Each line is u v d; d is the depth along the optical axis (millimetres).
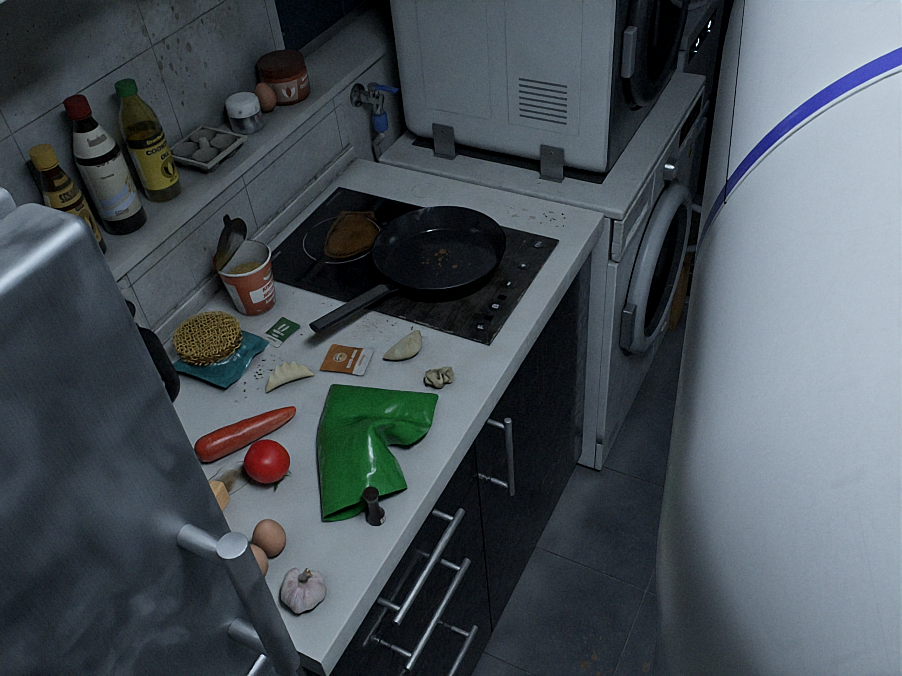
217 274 1511
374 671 1223
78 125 1241
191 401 1327
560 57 1545
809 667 103
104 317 482
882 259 122
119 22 1331
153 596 593
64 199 1234
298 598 1024
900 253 120
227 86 1589
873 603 98
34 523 477
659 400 2388
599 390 2000
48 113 1262
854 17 179
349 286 1494
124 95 1297
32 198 1277
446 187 1706
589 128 1616
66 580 512
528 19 1526
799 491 109
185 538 596
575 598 1969
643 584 1981
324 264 1546
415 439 1199
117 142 1392
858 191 137
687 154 2079
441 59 1671
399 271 1505
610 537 2079
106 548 536
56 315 451
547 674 1844
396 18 1662
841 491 104
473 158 1814
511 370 1351
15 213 459
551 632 1913
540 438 1709
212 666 689
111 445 515
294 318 1451
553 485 1929
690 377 157
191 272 1462
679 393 166
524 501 1732
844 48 173
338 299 1474
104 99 1346
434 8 1603
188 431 1281
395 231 1555
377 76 1834
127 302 1302
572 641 1894
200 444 1209
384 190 1716
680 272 2222
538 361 1546
